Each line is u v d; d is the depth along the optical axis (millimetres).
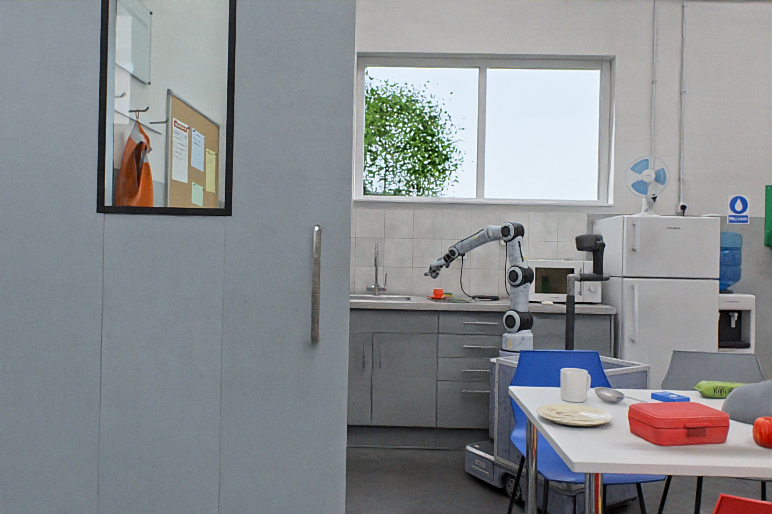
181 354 1623
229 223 1628
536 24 4150
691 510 2835
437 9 4163
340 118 1644
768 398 1620
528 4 4151
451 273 4149
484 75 4260
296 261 1638
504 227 3247
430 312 3598
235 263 1629
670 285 3504
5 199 1598
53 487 1604
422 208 4161
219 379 1628
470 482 3128
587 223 4140
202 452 1625
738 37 4124
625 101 4137
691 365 2541
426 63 4268
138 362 1617
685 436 1430
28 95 1601
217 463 1627
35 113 1602
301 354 1638
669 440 1423
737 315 3798
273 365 1634
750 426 1614
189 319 1624
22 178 1600
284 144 1636
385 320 3602
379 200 4142
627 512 2798
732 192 4122
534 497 1966
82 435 1608
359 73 4277
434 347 3597
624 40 4138
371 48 4170
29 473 1601
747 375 2491
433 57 4265
